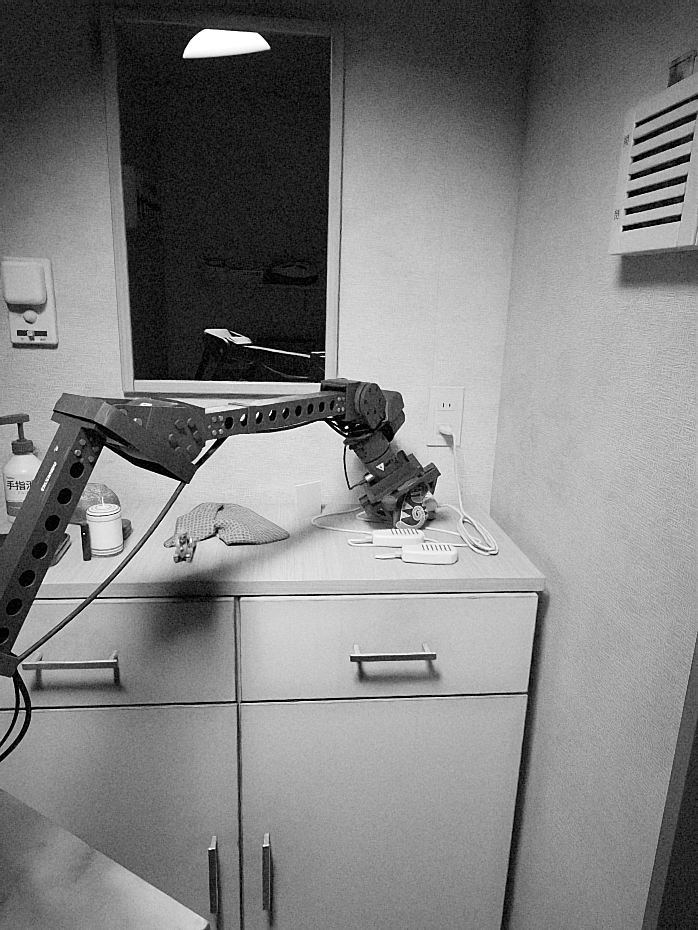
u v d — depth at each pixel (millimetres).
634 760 786
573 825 951
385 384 1262
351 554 1051
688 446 683
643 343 771
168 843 1039
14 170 1104
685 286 690
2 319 1164
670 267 717
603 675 863
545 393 1063
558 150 1016
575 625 948
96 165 1114
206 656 959
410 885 1109
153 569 971
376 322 1229
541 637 1074
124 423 617
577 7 952
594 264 895
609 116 855
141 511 1221
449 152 1163
